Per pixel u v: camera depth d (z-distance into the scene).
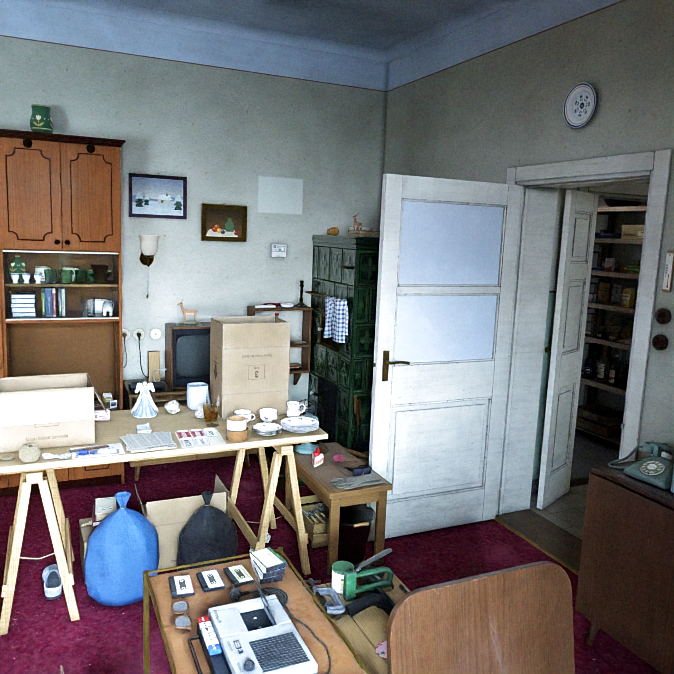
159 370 4.551
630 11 2.984
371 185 5.195
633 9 2.968
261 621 1.617
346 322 4.409
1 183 3.727
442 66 4.398
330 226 5.103
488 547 3.614
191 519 3.051
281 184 4.883
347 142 5.051
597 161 3.170
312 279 4.995
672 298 2.823
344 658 1.559
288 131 4.841
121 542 2.859
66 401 2.738
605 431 5.439
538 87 3.551
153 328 4.655
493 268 3.692
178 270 4.664
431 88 4.530
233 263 4.825
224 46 4.553
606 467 2.677
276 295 5.006
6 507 3.876
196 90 4.521
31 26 4.050
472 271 3.635
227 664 1.458
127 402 4.350
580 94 3.259
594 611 2.664
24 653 2.572
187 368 4.382
